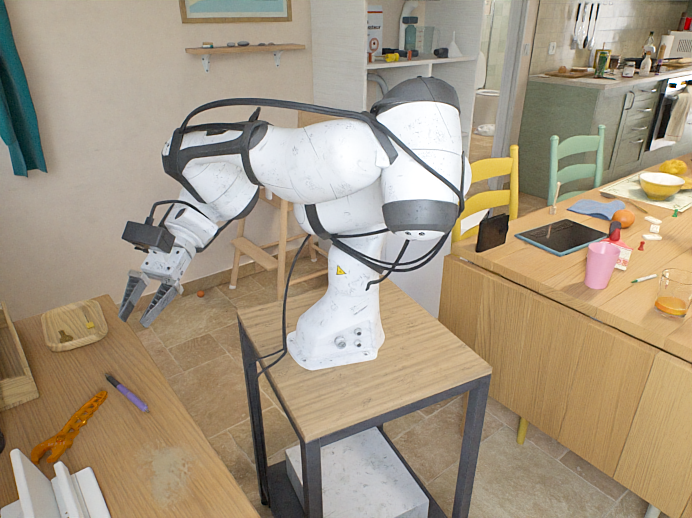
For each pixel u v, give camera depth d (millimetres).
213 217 930
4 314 912
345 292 1034
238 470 1668
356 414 928
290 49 2407
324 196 685
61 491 602
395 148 642
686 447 1055
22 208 2063
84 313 1015
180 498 639
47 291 2241
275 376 1024
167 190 2414
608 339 1127
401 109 642
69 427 739
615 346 1118
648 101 3996
